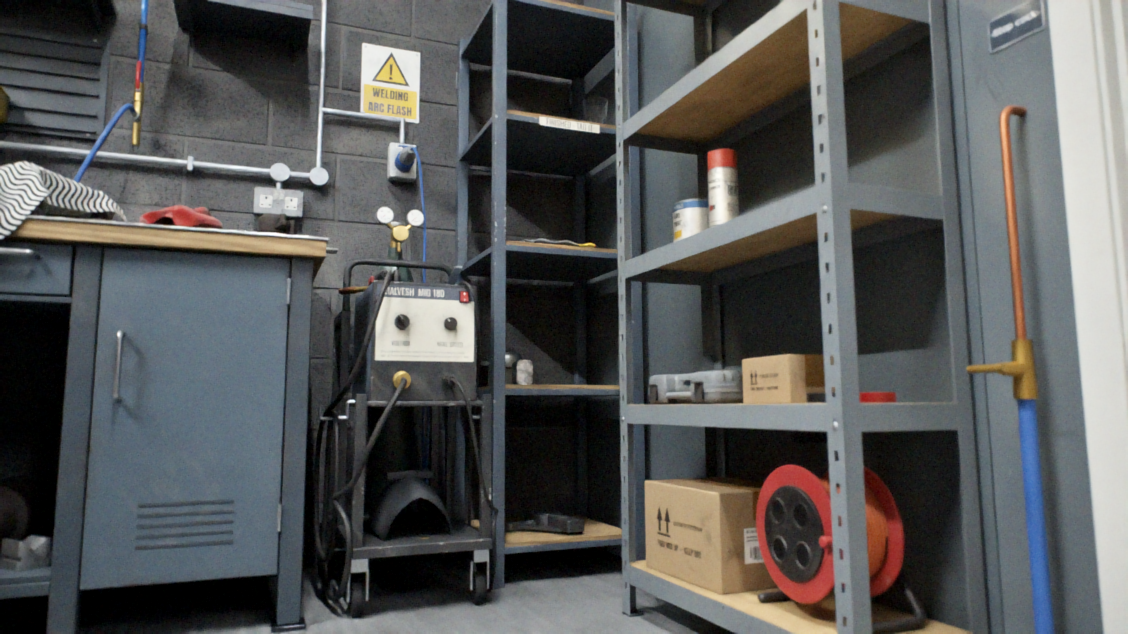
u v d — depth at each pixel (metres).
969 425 1.287
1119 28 1.132
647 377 2.384
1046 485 1.179
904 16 1.345
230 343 1.740
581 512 2.679
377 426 1.765
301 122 2.535
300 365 1.792
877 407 1.218
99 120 2.298
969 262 1.323
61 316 1.917
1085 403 1.115
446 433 2.301
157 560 1.636
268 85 2.509
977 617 1.244
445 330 1.958
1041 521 1.133
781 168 1.813
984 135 1.307
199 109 2.420
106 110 2.322
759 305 1.870
